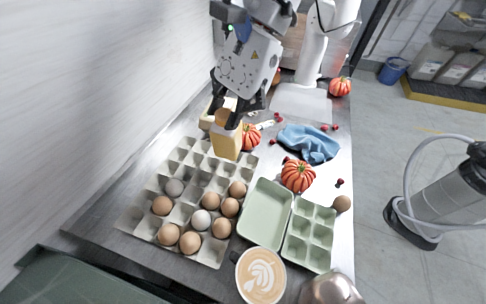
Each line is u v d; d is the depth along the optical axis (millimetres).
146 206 468
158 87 535
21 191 315
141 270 738
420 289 1142
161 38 494
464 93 2401
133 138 502
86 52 342
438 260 1251
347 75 981
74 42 322
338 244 438
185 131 649
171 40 530
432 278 1183
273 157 596
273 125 694
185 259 401
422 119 2231
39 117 307
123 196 485
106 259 540
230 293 368
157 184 507
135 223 441
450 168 1765
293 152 614
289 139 647
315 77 863
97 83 374
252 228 434
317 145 588
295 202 471
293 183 487
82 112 363
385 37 2637
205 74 767
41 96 302
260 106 318
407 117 2243
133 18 406
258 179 479
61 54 310
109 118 419
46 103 310
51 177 348
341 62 858
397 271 1192
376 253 1251
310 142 591
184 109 655
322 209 469
